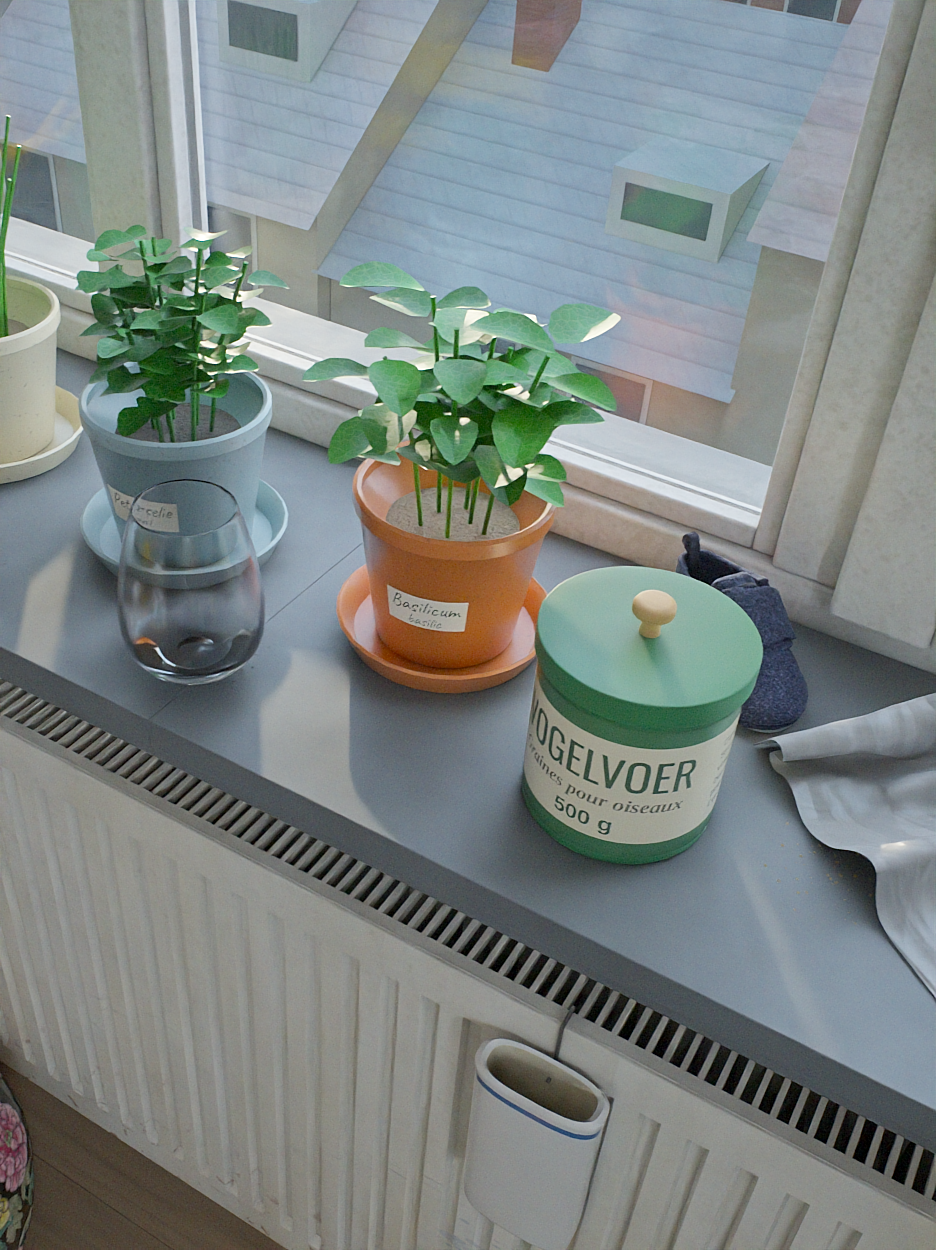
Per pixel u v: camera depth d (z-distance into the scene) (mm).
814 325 749
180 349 759
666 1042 847
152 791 934
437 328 662
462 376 639
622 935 630
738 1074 872
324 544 880
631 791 630
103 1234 1364
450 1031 869
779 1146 749
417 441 727
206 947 992
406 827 677
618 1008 902
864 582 786
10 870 1112
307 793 691
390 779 704
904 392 710
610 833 651
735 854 678
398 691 763
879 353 726
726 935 635
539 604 818
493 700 763
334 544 881
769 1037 596
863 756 739
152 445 756
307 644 792
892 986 617
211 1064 1093
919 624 781
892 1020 602
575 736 625
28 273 1079
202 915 967
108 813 954
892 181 674
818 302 741
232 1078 1086
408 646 766
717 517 853
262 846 905
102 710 748
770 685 747
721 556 853
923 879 648
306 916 886
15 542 856
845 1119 840
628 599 655
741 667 617
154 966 1065
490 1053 818
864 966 626
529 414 677
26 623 789
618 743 612
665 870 666
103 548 849
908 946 635
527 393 682
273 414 998
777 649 760
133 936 1041
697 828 669
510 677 773
